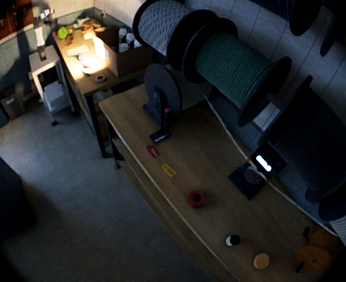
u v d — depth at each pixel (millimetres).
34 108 2098
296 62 603
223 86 588
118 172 1795
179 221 1109
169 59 684
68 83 2213
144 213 1600
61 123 2024
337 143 355
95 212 1527
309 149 407
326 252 478
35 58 1482
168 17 623
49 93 1858
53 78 2284
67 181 1644
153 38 706
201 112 1168
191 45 562
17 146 1735
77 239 1344
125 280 1208
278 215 827
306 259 594
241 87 528
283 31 576
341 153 343
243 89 526
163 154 961
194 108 1180
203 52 584
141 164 915
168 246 1449
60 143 1870
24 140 1800
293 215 829
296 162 458
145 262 1336
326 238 552
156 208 1465
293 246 721
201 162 963
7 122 1879
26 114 2021
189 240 1042
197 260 1243
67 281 1076
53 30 1757
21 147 1740
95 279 1159
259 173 792
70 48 1477
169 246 1450
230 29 610
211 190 879
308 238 719
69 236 1341
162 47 695
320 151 382
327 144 371
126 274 1243
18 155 1675
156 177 884
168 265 1344
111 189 1683
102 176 1743
